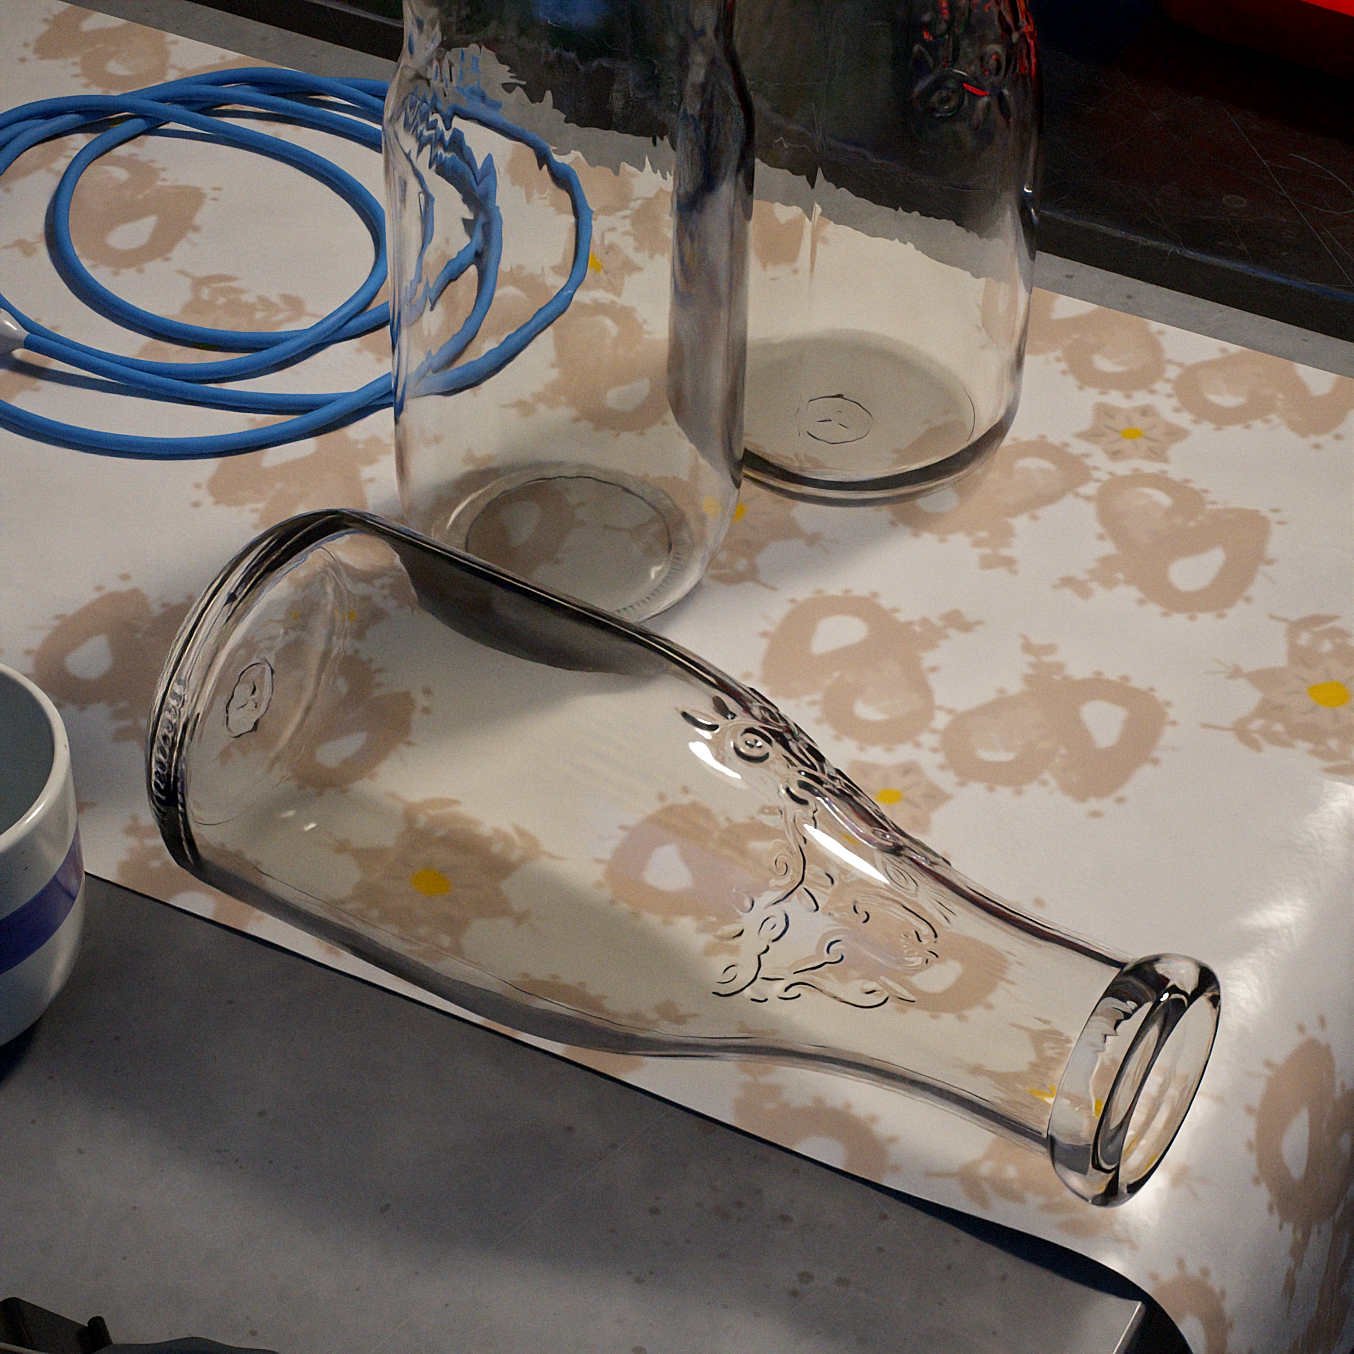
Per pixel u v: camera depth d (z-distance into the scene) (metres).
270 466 1.019
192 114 1.138
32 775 0.856
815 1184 0.829
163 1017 0.865
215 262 1.090
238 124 1.148
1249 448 1.032
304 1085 0.850
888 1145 0.836
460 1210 0.822
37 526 0.998
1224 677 0.957
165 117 1.139
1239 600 0.980
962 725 0.944
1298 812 0.914
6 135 1.126
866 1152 0.835
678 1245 0.816
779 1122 0.842
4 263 1.090
